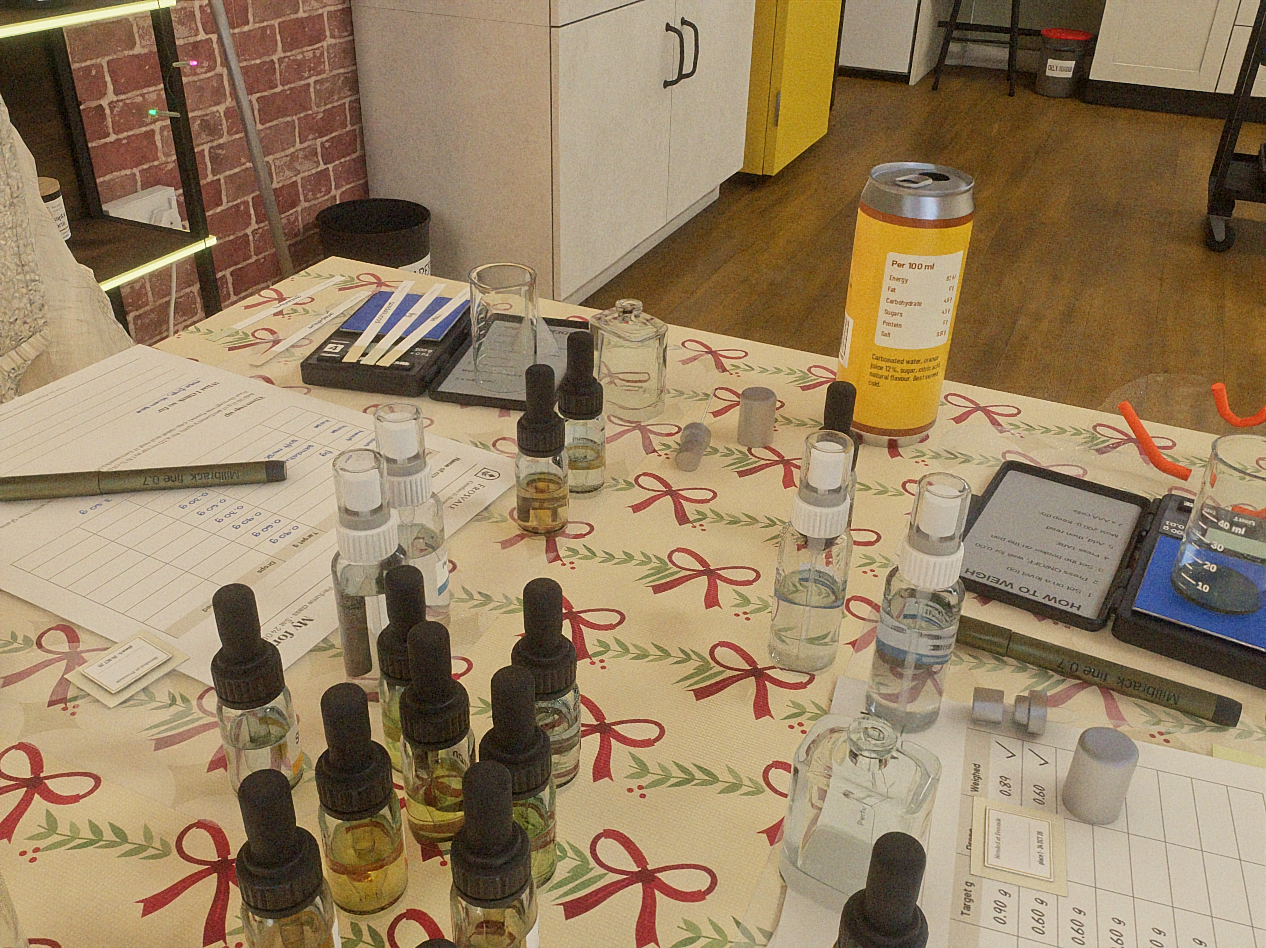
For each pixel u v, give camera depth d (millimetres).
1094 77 4580
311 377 671
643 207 2756
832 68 3838
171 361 699
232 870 377
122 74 1860
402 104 2390
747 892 375
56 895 367
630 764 422
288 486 578
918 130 4223
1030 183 3670
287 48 2195
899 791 411
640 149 2658
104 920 359
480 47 2254
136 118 1907
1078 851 389
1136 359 2521
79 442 611
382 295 756
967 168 3802
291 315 770
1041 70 4753
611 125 2483
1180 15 4366
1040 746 432
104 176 1875
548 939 357
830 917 364
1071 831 397
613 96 2458
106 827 391
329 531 545
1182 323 2704
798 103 3566
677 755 427
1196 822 402
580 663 471
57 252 1125
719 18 2924
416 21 2286
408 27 2300
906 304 584
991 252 3097
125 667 455
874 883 283
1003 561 534
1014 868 381
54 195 1668
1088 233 3256
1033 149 4032
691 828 397
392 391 665
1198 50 4395
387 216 2416
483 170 2383
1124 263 3050
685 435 617
